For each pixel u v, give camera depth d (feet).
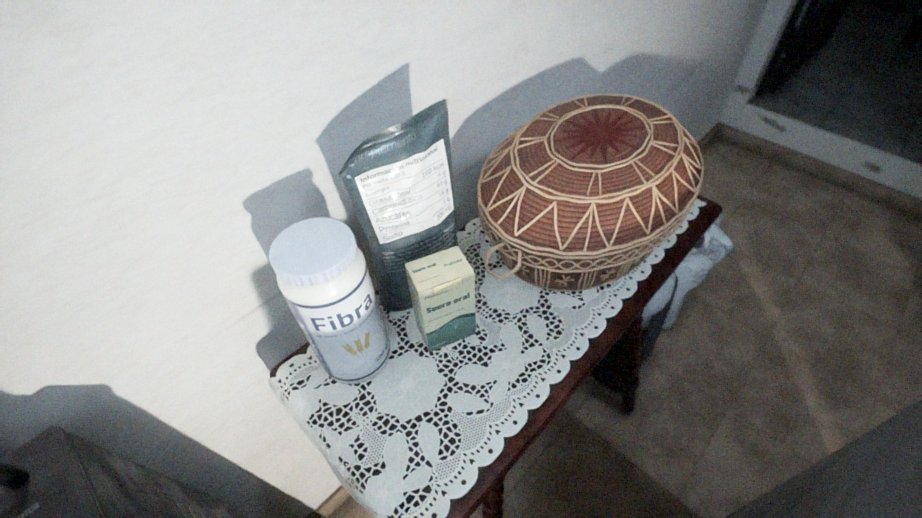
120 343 1.500
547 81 2.634
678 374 4.132
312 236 1.390
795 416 3.832
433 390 1.742
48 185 1.136
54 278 1.253
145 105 1.210
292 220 1.780
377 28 1.623
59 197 1.167
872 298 4.669
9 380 1.294
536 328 1.926
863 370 4.108
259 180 1.584
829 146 5.799
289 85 1.488
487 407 1.692
